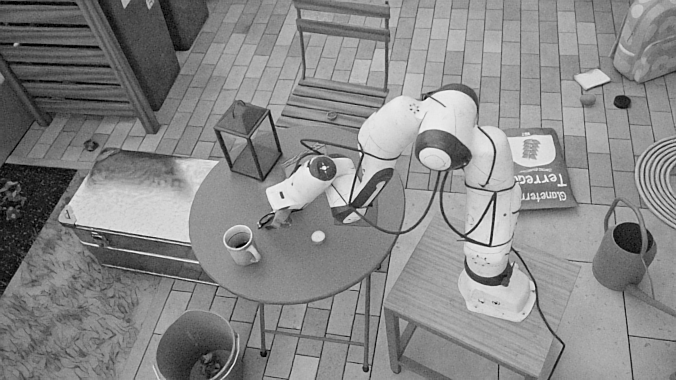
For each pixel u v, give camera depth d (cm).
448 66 315.3
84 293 248.3
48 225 275.2
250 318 233.1
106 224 226.3
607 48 310.9
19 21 262.0
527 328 162.1
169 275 248.1
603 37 316.8
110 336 235.1
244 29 356.3
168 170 240.8
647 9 266.5
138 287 246.2
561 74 302.2
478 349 160.5
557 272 171.9
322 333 225.9
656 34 271.7
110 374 223.9
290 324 229.7
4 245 268.2
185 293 243.5
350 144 189.7
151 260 240.3
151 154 247.7
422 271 176.8
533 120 284.1
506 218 135.8
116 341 233.4
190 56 345.1
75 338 236.2
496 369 210.1
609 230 216.2
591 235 240.5
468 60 316.6
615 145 269.0
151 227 223.0
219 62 338.5
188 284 246.2
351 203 146.7
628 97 283.4
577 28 323.8
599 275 224.3
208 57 342.5
